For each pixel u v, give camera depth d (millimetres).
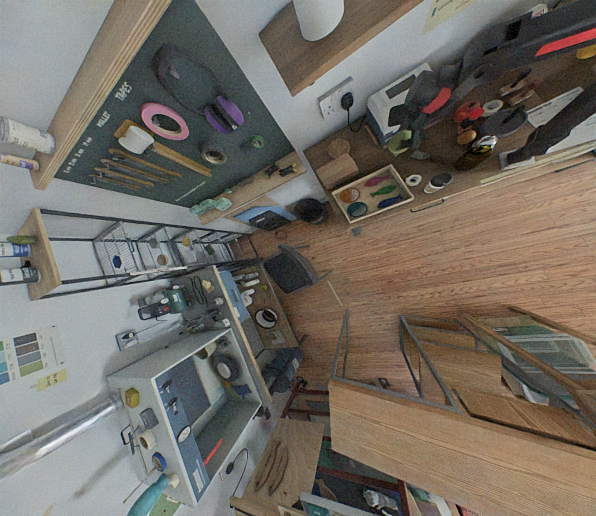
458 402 655
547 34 232
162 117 493
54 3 287
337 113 678
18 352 733
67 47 336
